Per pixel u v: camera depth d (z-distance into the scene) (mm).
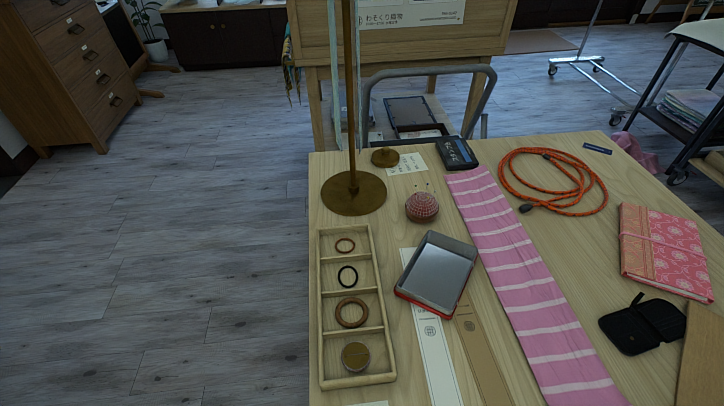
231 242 1595
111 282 1446
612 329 494
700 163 1662
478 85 1436
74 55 1916
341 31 1209
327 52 1246
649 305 520
